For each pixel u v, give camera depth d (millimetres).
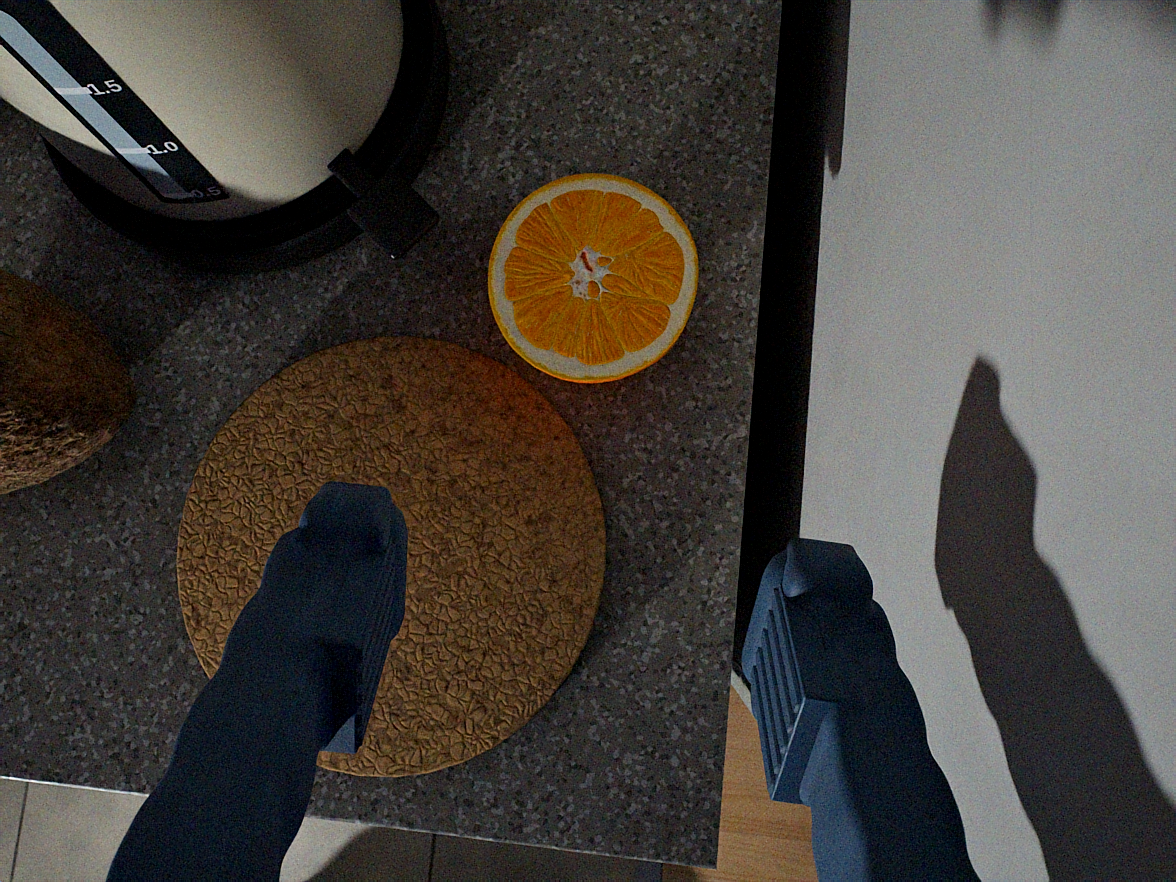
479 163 396
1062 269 141
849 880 128
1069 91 145
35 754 375
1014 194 165
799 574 163
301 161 346
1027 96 163
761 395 559
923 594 198
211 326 395
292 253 381
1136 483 114
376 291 392
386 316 390
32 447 333
